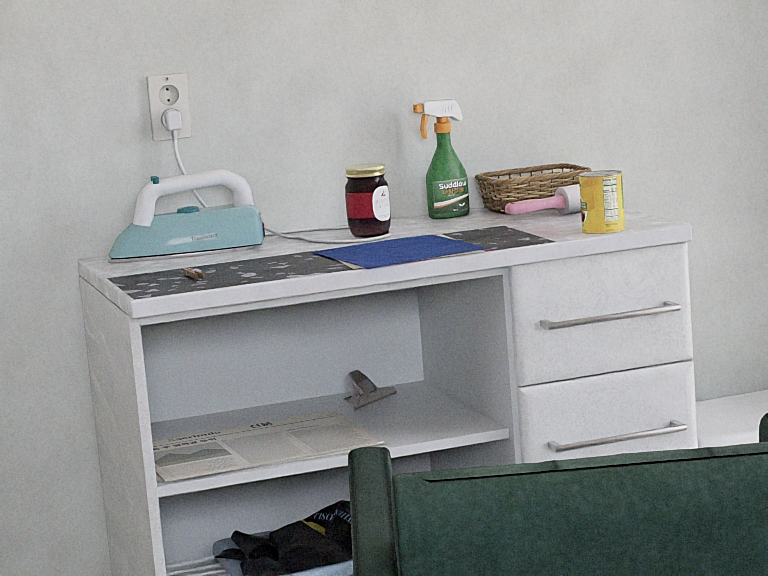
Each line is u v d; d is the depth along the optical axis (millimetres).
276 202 3602
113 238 3512
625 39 3784
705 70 3850
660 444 3386
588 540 2284
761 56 3886
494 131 3723
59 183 3465
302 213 3622
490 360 3373
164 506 3608
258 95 3560
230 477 3179
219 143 3550
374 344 3696
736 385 3982
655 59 3811
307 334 3649
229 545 3476
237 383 3618
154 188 3406
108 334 3269
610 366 3332
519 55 3716
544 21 3722
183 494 3616
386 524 2527
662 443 3387
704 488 2280
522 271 3251
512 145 3740
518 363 3279
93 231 3498
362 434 3336
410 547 2276
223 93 3538
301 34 3569
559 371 3301
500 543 2278
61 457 3542
